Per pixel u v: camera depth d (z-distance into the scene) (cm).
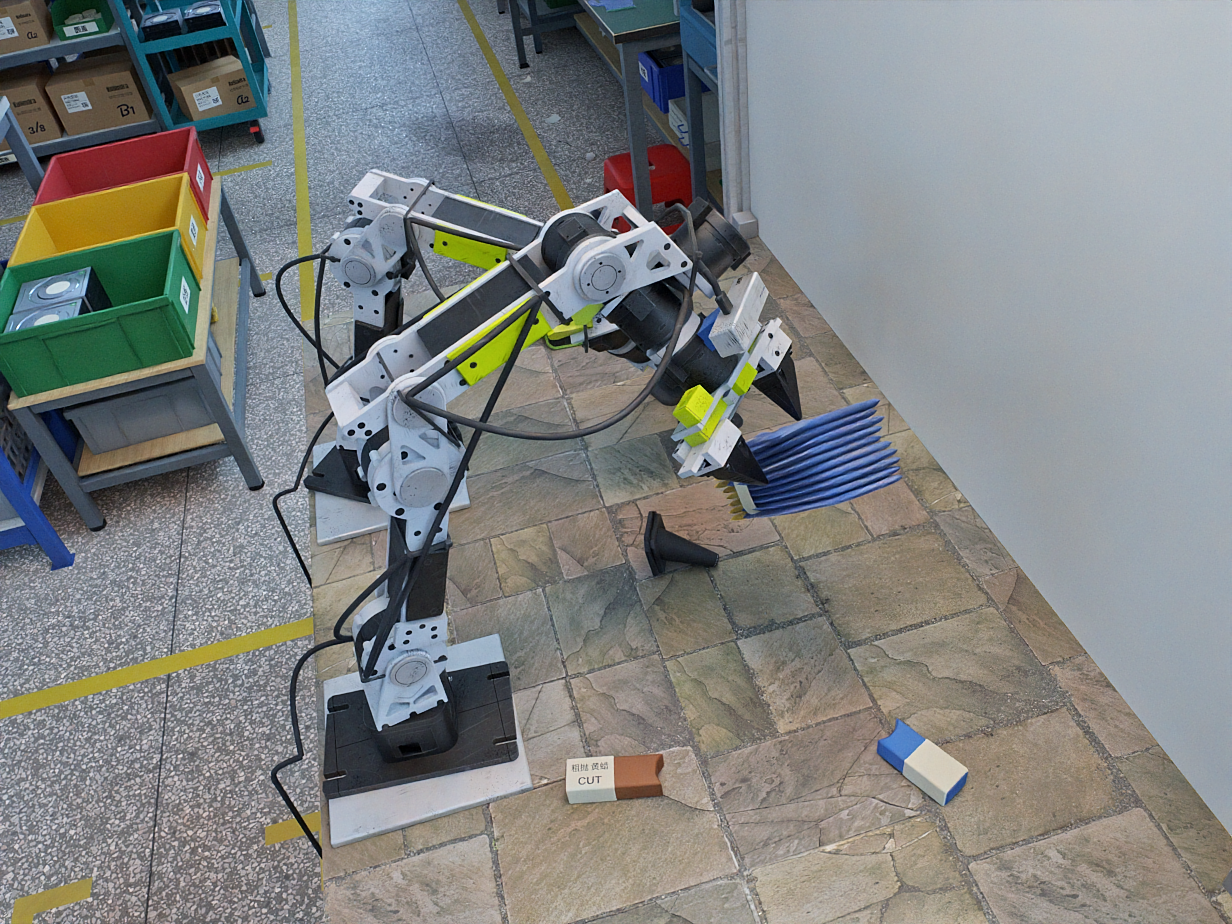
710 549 127.3
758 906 93.1
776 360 94.6
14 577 246.1
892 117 121.9
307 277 341.2
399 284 118.7
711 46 229.5
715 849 97.7
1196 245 78.3
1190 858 91.6
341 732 110.5
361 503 140.0
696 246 84.5
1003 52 96.5
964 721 104.9
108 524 257.0
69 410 242.9
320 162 412.5
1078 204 91.3
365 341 123.1
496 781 104.9
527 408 153.6
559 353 163.5
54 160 291.7
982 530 124.4
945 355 124.2
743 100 170.7
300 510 252.3
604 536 131.2
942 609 116.1
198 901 177.3
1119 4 79.7
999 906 90.5
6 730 210.8
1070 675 107.5
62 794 197.3
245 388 273.3
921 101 114.1
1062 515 107.2
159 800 193.7
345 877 99.9
